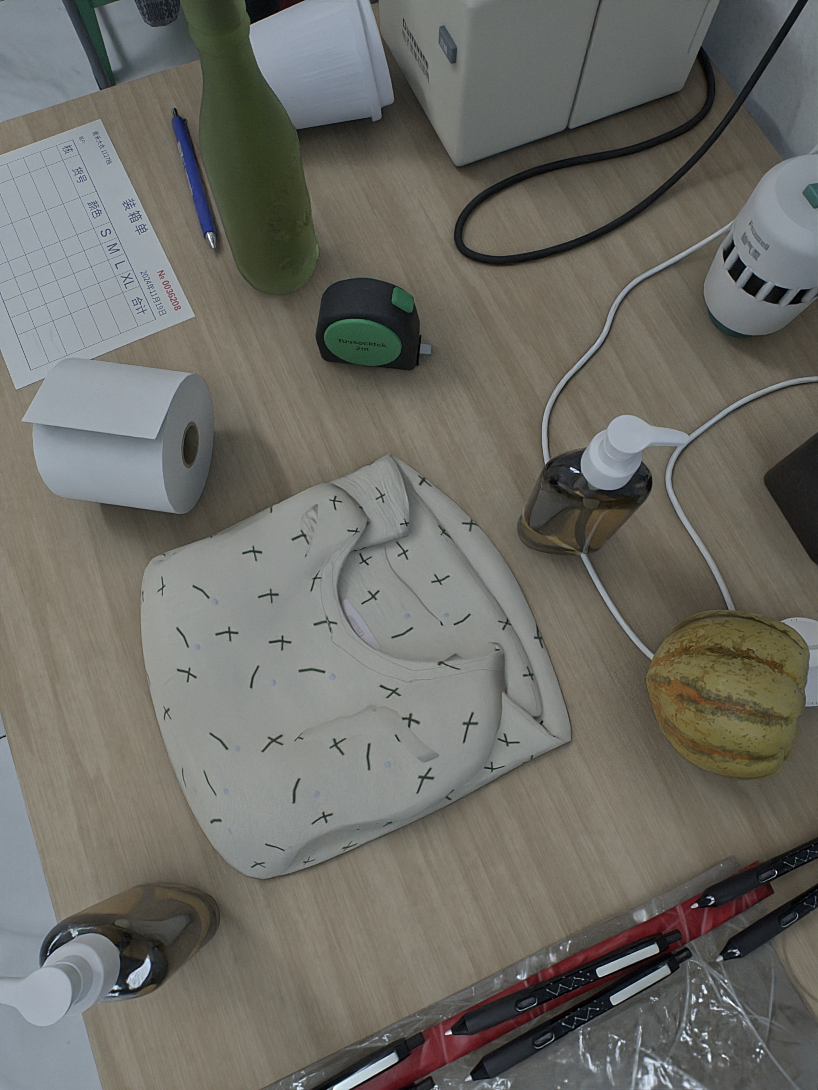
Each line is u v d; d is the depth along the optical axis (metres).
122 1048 0.403
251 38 0.518
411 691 0.443
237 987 0.412
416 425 0.511
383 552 0.479
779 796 0.442
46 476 0.431
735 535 0.490
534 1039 0.395
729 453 0.507
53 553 0.483
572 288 0.544
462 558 0.479
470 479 0.500
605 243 0.556
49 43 1.592
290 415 0.513
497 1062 0.391
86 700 0.456
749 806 0.441
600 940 0.419
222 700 0.442
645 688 0.460
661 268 0.545
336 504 0.468
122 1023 0.406
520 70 0.504
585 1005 0.400
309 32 0.510
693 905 0.413
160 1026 0.406
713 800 0.441
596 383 0.521
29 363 0.523
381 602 0.468
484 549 0.484
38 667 0.462
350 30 0.507
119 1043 0.404
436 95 0.545
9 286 0.541
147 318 0.534
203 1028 0.406
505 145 0.565
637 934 0.414
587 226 0.560
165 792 0.441
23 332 0.530
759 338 0.533
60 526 0.489
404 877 0.428
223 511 0.492
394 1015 0.408
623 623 0.468
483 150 0.560
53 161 0.574
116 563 0.482
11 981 0.274
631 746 0.450
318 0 0.513
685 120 0.590
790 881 0.429
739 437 0.510
